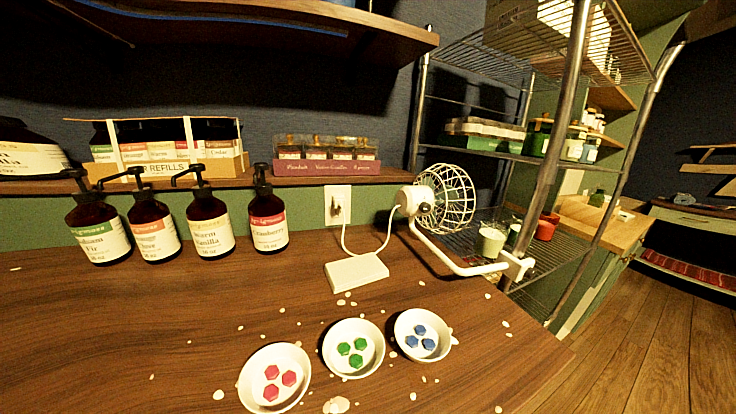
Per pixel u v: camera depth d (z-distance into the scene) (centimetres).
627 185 195.7
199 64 39.4
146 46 33.2
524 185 85.3
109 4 20.8
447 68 62.5
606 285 81.8
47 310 18.2
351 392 17.1
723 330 100.0
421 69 55.2
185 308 23.2
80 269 24.4
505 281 34.1
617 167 102.4
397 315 26.9
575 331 96.0
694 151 141.4
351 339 22.4
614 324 104.6
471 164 81.6
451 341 21.1
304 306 27.1
